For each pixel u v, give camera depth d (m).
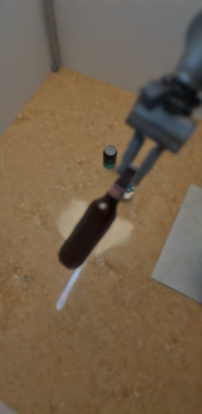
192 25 0.295
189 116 0.342
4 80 0.962
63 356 0.798
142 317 0.834
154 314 0.837
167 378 0.773
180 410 0.744
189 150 1.056
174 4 0.779
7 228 0.950
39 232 0.942
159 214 0.959
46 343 0.812
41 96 1.172
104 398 0.757
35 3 0.929
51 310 0.846
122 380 0.773
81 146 1.072
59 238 0.933
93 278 0.880
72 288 0.870
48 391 0.766
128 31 0.924
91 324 0.829
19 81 1.044
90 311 0.843
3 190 1.006
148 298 0.854
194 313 0.835
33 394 0.764
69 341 0.813
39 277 0.885
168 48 0.907
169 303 0.848
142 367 0.784
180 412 0.742
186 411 0.743
